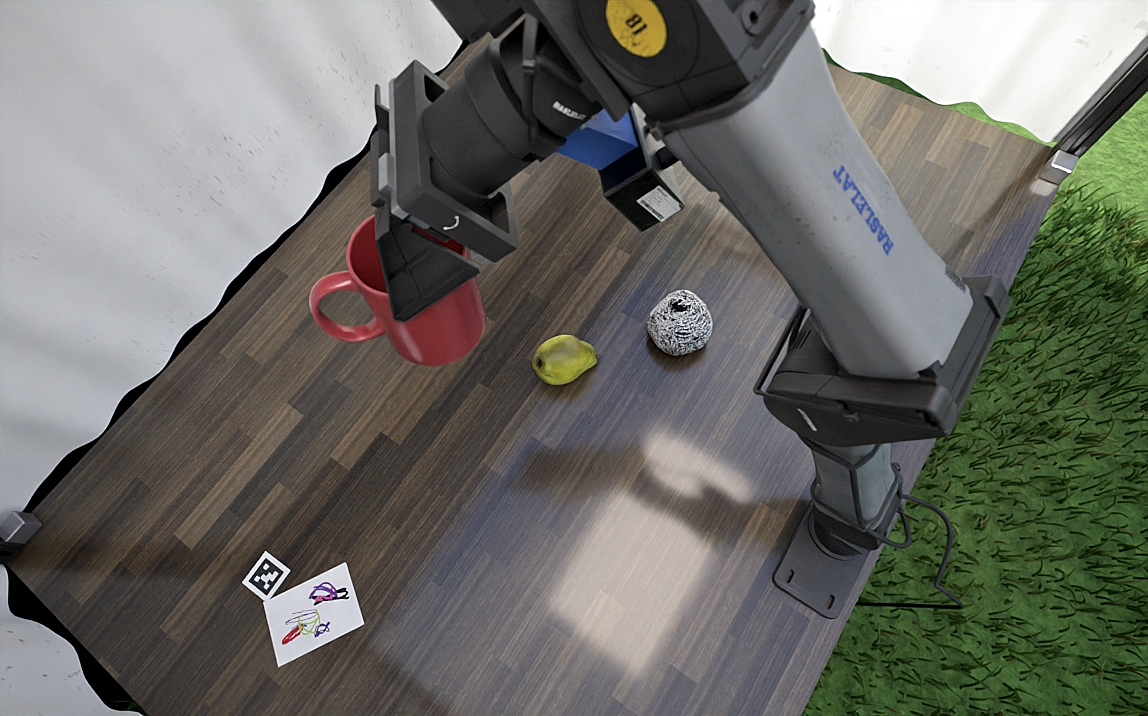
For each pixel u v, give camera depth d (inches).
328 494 29.46
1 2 20.58
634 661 25.47
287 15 29.33
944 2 30.88
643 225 14.30
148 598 28.37
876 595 48.86
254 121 30.66
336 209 36.03
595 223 33.94
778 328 30.53
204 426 31.46
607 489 28.29
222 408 31.76
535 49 9.89
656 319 29.12
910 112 34.79
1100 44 28.36
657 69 9.17
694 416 29.22
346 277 15.72
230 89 28.82
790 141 9.01
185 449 31.07
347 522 28.85
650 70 9.27
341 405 31.18
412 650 26.45
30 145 23.48
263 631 27.33
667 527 27.39
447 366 31.45
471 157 11.98
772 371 29.71
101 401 31.48
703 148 9.51
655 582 26.56
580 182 35.10
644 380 30.15
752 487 27.71
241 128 30.08
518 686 25.53
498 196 13.82
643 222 14.20
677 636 25.68
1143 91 27.41
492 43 11.54
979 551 50.25
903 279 10.69
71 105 23.91
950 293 11.24
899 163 33.55
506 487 28.77
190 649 27.33
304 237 35.47
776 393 14.35
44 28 21.80
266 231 34.65
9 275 24.86
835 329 11.78
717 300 31.43
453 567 27.61
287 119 32.76
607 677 25.34
